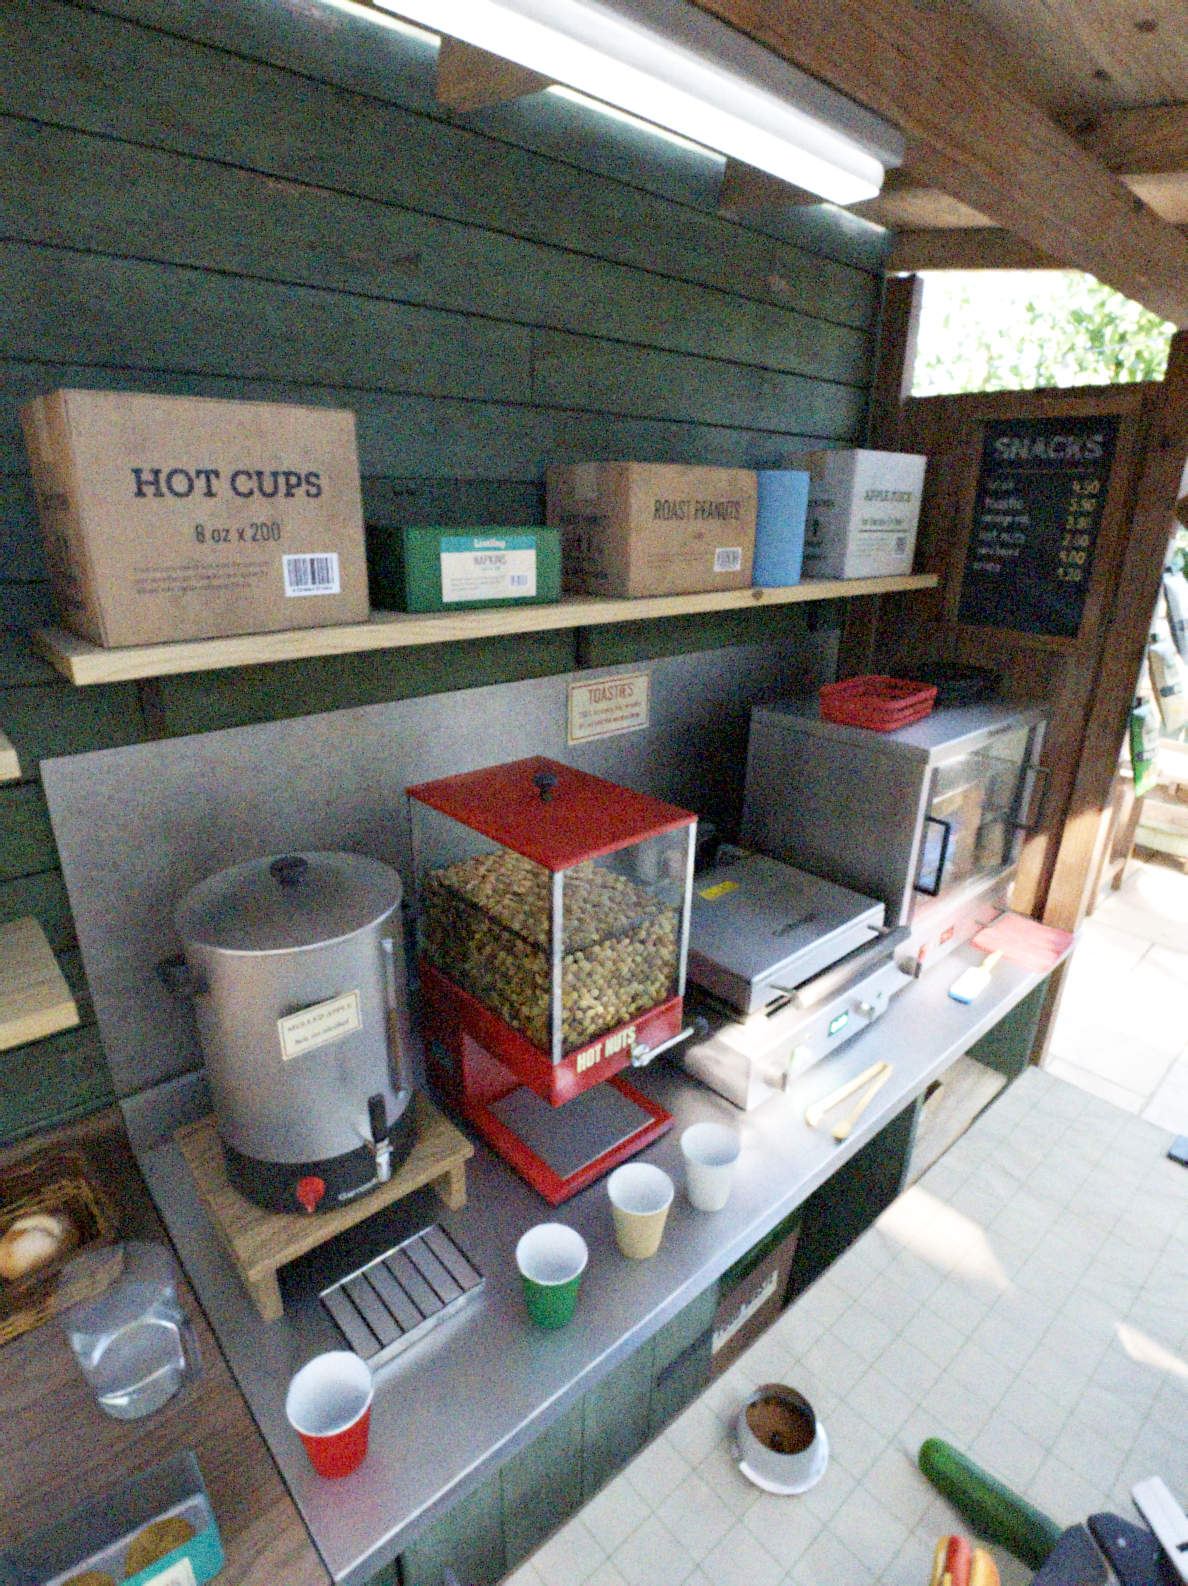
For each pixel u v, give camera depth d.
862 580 1.640
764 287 1.588
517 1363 0.887
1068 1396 0.863
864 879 1.526
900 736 1.444
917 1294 0.984
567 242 1.273
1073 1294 0.982
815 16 0.590
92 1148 1.112
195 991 0.840
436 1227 1.030
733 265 1.519
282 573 0.897
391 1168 0.991
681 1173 1.151
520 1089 1.268
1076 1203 1.115
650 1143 1.205
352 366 1.106
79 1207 1.059
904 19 0.655
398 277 1.113
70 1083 1.109
